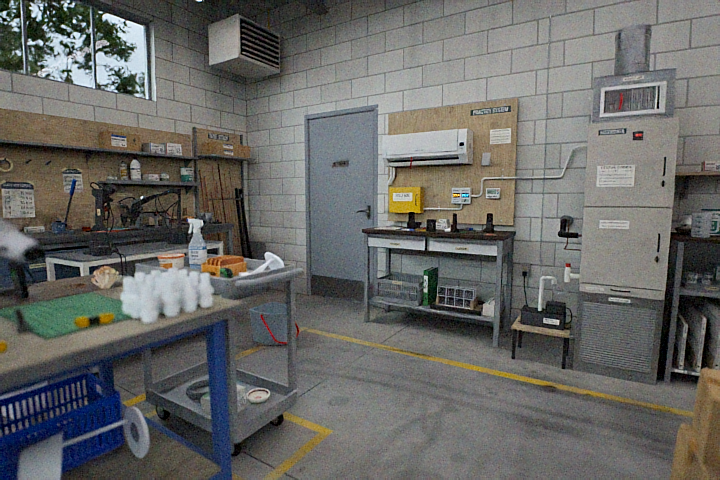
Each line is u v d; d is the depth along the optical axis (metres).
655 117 2.264
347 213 4.216
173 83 4.025
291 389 1.928
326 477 1.588
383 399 2.221
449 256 3.629
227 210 4.689
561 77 2.992
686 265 2.655
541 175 3.141
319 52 4.196
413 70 3.643
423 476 1.592
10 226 0.806
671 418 1.974
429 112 3.538
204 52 4.311
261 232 4.932
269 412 1.763
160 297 1.198
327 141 4.268
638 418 1.985
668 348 2.351
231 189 4.721
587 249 2.455
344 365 2.679
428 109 3.540
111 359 1.023
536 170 3.158
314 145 4.369
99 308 1.239
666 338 2.756
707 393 1.070
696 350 2.336
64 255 2.472
